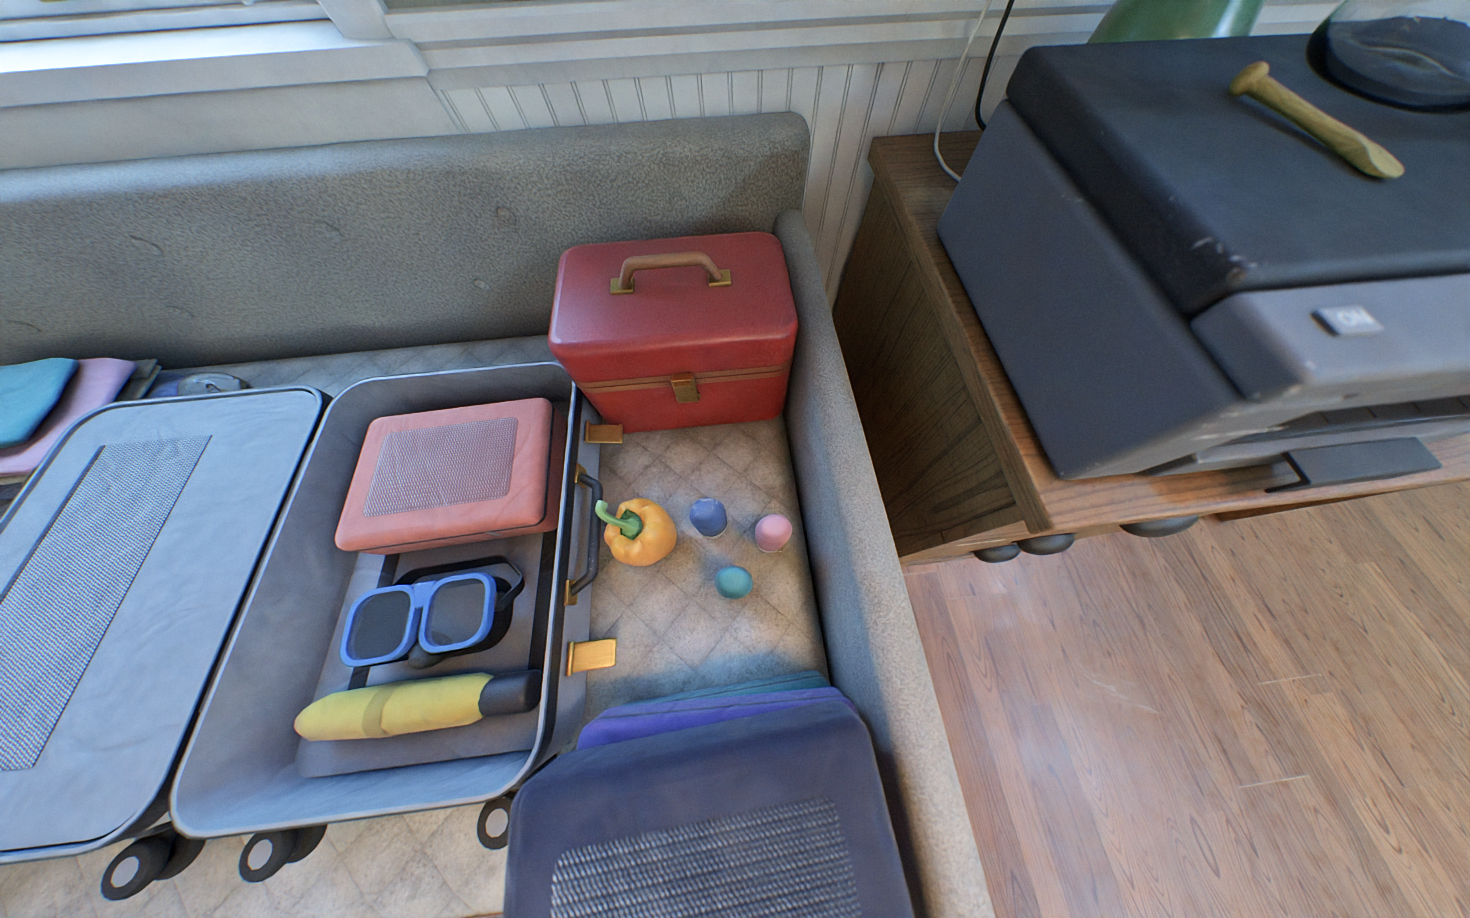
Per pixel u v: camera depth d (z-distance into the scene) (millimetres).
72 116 395
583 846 211
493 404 465
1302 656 885
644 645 436
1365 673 869
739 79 435
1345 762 800
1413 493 1052
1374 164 192
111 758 309
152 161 405
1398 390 176
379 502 410
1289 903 710
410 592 382
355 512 407
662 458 536
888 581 302
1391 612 923
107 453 427
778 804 217
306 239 469
